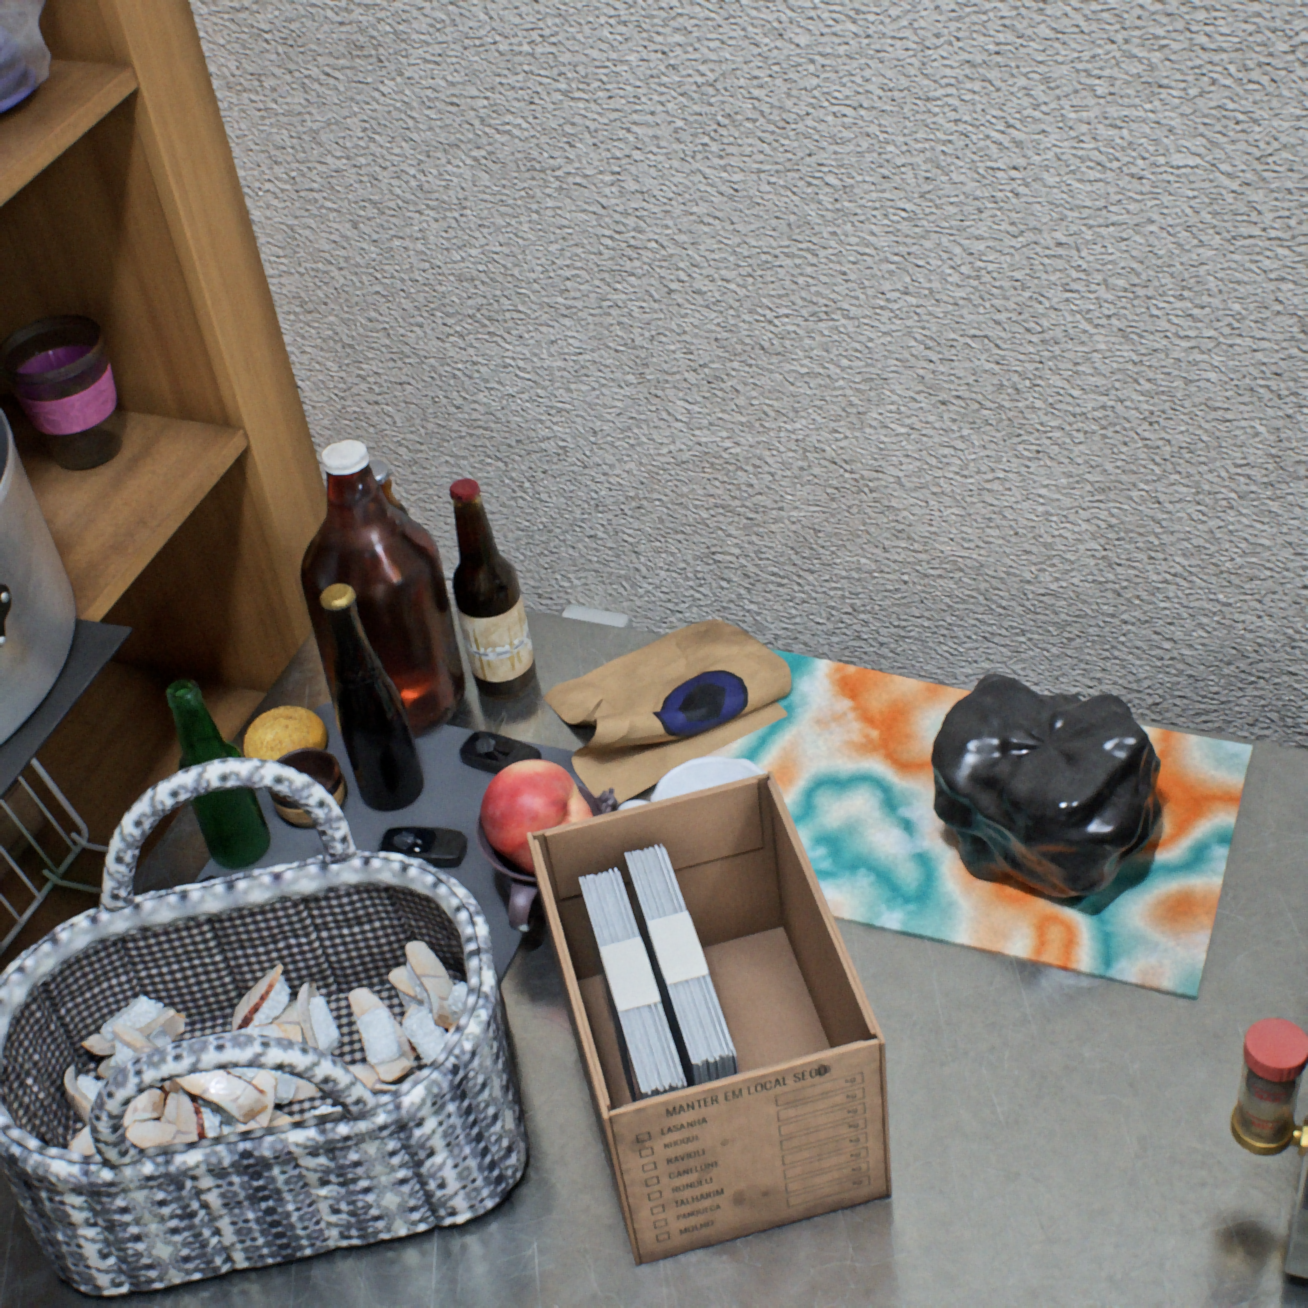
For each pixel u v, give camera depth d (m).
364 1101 1.281
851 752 1.707
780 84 1.536
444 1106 1.332
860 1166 1.350
